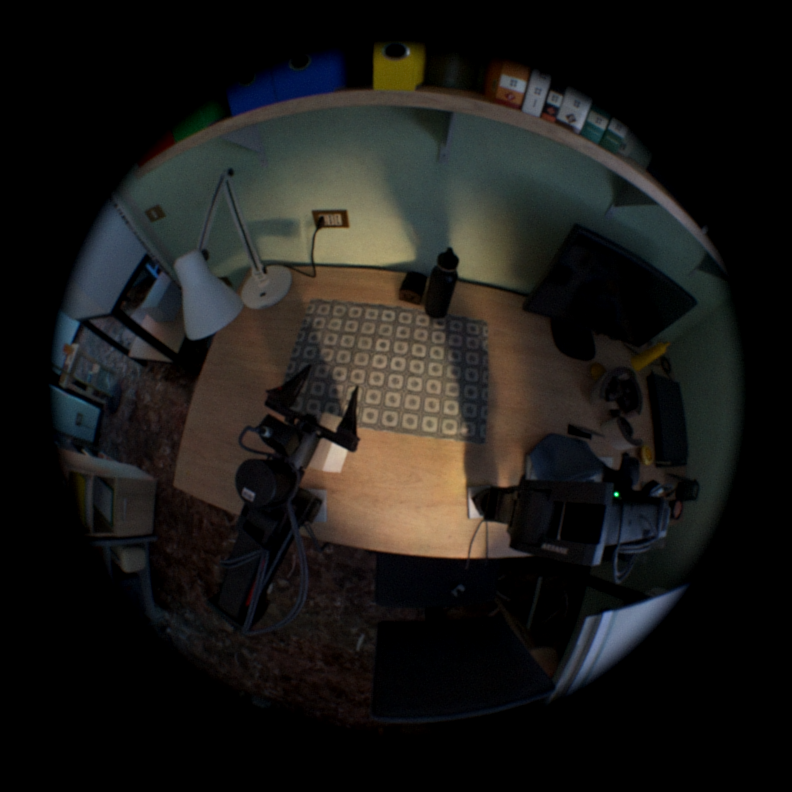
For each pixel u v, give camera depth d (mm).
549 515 227
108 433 1251
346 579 1116
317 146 428
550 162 377
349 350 725
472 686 293
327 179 530
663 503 211
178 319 1344
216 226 657
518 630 649
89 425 1108
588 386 718
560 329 767
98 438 1212
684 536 497
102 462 839
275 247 784
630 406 668
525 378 717
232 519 1179
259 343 727
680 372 733
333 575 1120
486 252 720
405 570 766
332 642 961
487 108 165
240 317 759
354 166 491
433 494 605
